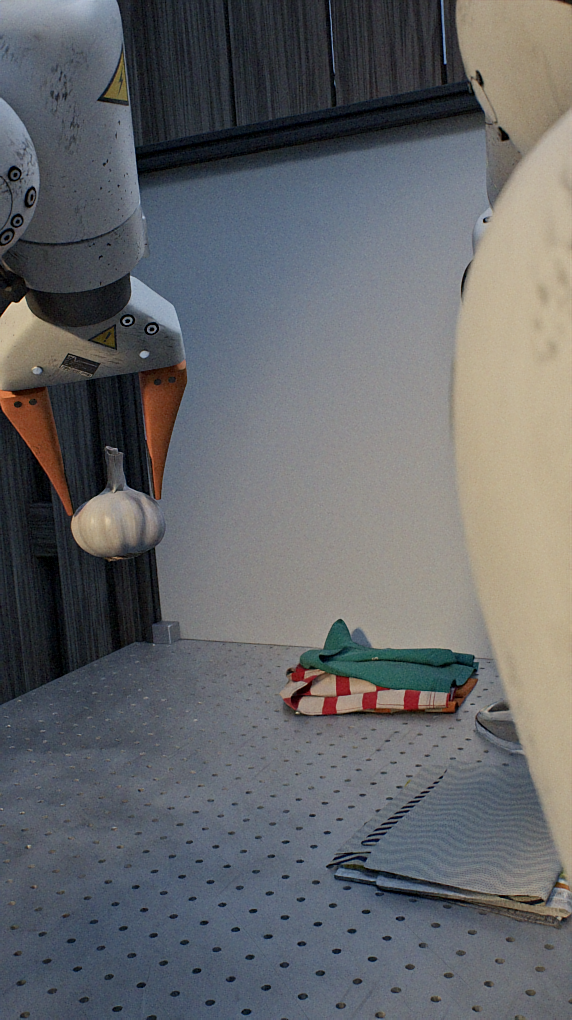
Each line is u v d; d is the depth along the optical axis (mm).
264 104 1398
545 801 125
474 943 654
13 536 1661
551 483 108
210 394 1381
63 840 845
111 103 445
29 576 1694
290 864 776
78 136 441
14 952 683
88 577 1595
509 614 124
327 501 1326
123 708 1174
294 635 1378
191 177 1344
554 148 120
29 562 1694
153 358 570
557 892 682
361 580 1321
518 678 125
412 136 1203
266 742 1033
